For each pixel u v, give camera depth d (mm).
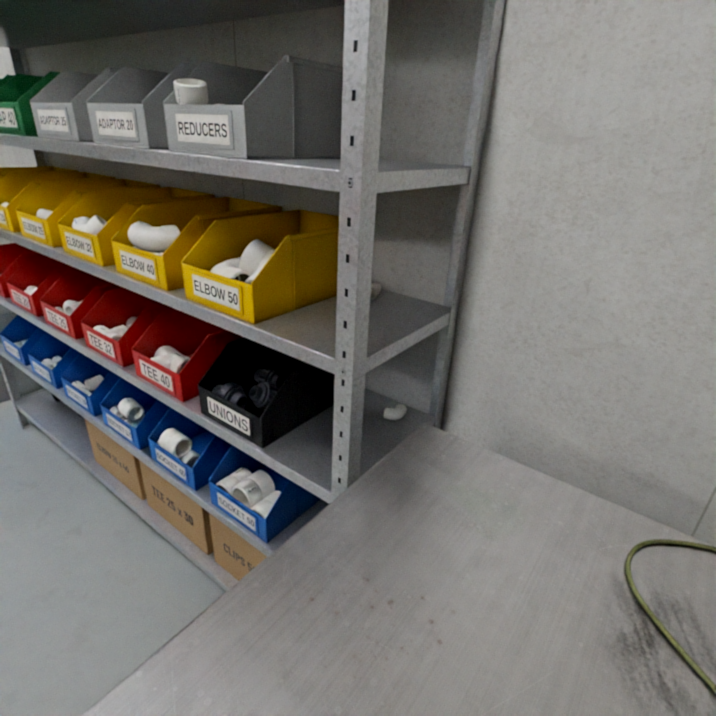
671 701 375
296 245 871
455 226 922
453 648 405
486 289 932
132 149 880
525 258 865
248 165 708
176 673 376
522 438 993
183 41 1218
